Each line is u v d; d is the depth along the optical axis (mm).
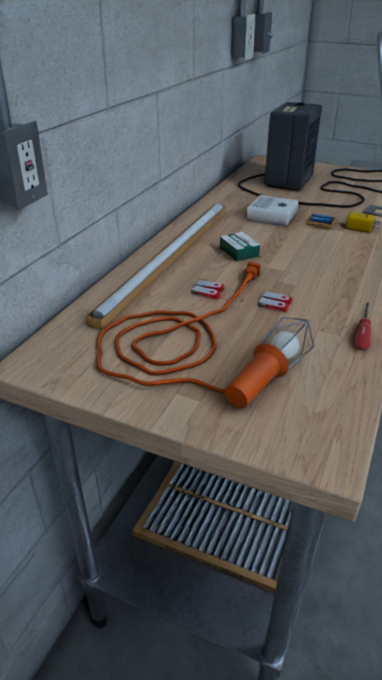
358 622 1370
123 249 1166
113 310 950
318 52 2216
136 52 1018
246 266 1135
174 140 1267
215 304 1003
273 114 1442
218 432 721
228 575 1225
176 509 1377
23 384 805
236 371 833
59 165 888
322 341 902
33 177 766
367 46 2126
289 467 669
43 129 828
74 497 1031
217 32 1341
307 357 864
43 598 1208
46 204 882
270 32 1586
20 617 1129
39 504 1094
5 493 972
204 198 1485
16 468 986
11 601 1079
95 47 897
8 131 698
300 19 2017
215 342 887
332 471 663
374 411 756
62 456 958
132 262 1150
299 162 1484
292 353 814
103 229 1069
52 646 1313
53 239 924
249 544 1289
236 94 1575
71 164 918
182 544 1269
